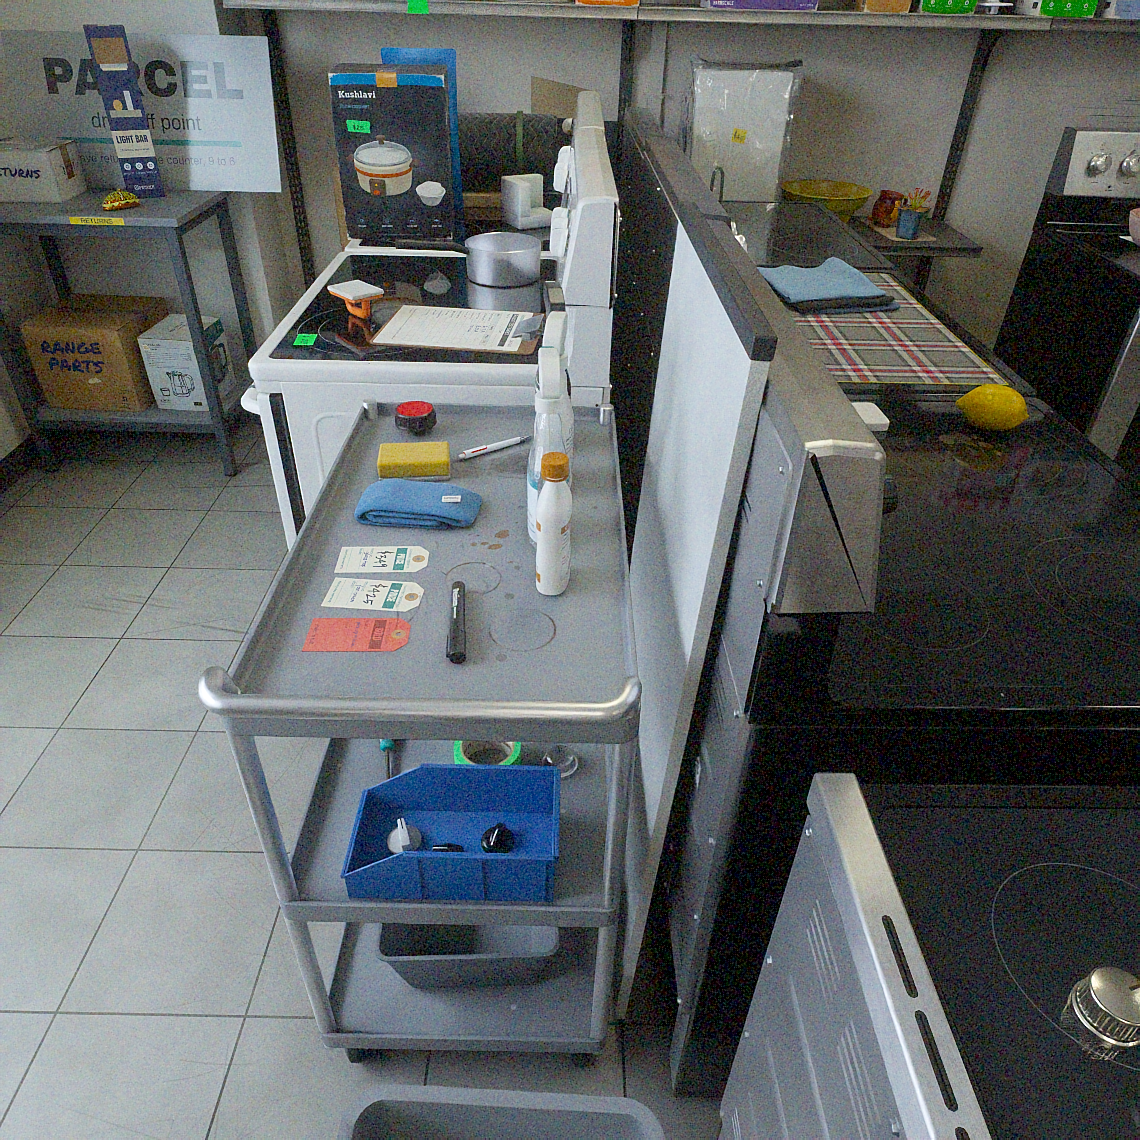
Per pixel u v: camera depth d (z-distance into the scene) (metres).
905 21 2.427
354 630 0.990
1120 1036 0.553
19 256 2.908
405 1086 0.787
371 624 1.000
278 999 1.469
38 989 1.475
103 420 2.864
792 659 0.782
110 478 2.946
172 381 2.852
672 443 1.149
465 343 1.580
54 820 1.766
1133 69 2.869
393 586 1.063
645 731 1.260
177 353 2.790
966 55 2.850
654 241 1.676
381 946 1.249
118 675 2.130
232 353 3.210
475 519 1.199
